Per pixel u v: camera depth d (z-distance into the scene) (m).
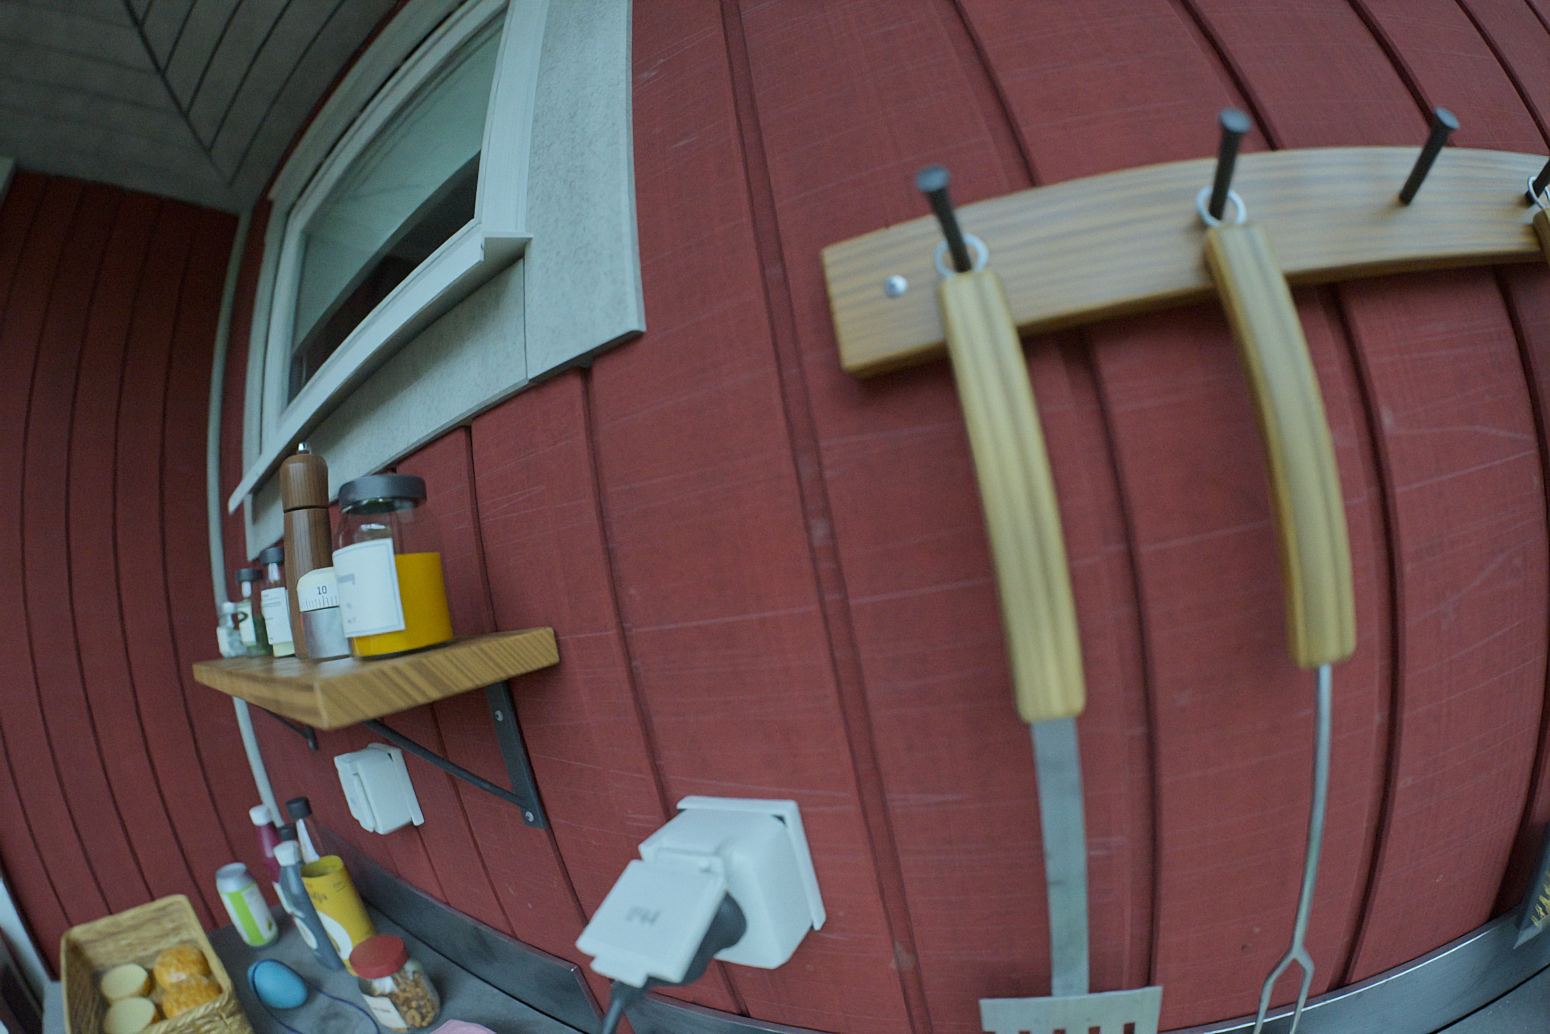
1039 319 0.208
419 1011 0.306
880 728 0.258
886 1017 0.260
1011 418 0.192
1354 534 0.184
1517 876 0.121
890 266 0.227
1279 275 0.158
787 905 0.239
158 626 0.569
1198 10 0.189
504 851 0.370
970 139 0.236
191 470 0.696
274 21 0.383
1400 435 0.174
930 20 0.238
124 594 0.495
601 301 0.297
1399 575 0.176
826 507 0.276
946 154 0.240
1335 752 0.185
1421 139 0.149
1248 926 0.194
